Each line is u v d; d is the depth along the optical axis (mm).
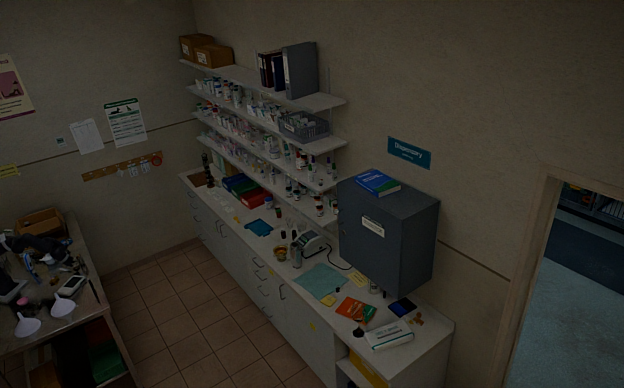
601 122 1343
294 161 2934
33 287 2879
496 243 1875
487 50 1582
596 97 1329
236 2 3068
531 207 1648
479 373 2284
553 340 3278
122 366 2990
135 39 3587
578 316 3469
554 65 1401
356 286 2685
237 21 3159
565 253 4176
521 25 1444
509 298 1905
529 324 3435
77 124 3576
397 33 1918
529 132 1560
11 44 3095
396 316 2441
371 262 2275
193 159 4357
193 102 4118
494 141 1699
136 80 3723
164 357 3391
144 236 4364
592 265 3993
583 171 1445
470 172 1856
